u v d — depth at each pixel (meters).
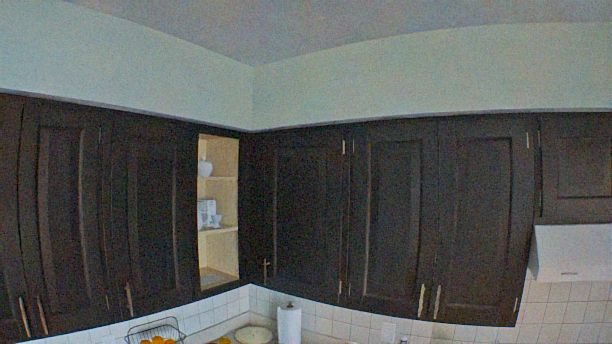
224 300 1.626
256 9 0.837
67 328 0.616
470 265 0.834
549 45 0.654
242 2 0.791
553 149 0.687
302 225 1.217
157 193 0.976
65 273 0.652
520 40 0.716
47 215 0.625
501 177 0.796
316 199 1.186
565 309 0.794
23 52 0.511
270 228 1.309
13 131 0.531
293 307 1.471
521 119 0.755
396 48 0.979
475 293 0.812
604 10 0.464
